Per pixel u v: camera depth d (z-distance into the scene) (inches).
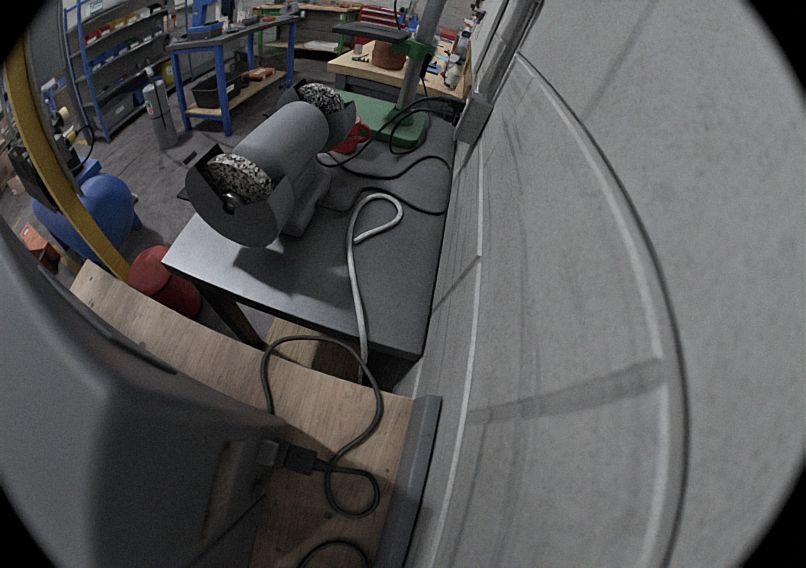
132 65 57.29
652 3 2.32
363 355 18.25
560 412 5.06
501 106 16.83
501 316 9.52
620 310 4.27
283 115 15.69
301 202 20.26
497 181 14.12
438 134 34.39
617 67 4.85
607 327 4.50
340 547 8.88
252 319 47.58
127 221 38.71
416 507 9.03
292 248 20.30
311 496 10.08
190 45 42.73
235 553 4.86
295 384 12.78
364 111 31.01
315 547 8.60
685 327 2.62
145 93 44.80
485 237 13.73
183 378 6.91
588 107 6.46
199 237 18.72
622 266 4.48
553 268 7.14
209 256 18.19
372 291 20.08
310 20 109.25
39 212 23.47
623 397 3.55
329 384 13.22
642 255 4.10
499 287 10.43
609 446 3.28
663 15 2.12
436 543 6.87
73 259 38.49
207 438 3.43
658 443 2.34
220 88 56.73
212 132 72.27
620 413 3.39
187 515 2.51
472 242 15.59
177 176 59.91
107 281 11.80
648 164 3.90
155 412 2.08
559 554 2.73
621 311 4.23
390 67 37.58
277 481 10.05
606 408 3.77
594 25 5.49
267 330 47.36
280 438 9.04
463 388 10.52
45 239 35.65
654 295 3.60
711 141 2.10
